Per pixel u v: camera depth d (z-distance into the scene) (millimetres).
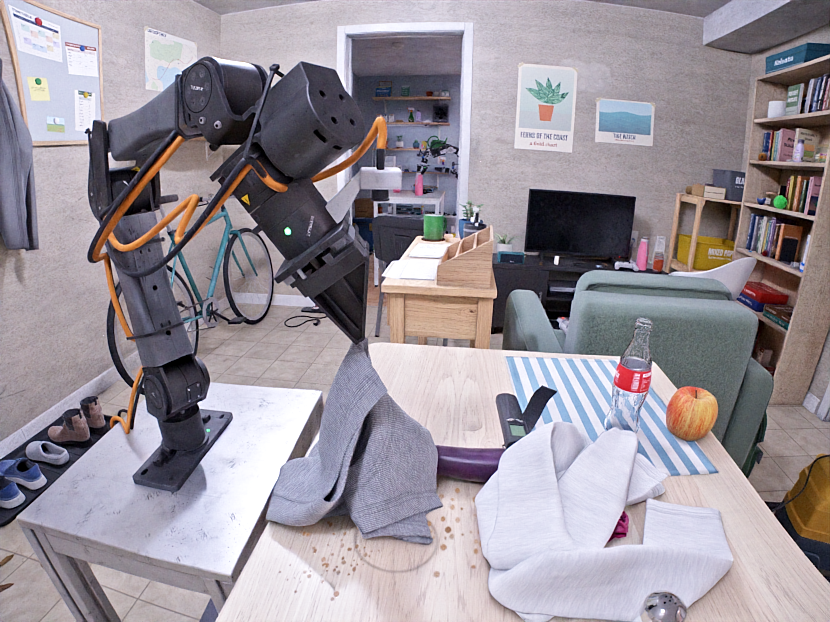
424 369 797
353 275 406
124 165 2090
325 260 349
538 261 2835
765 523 404
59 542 418
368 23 2675
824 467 1031
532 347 1259
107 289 2065
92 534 411
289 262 369
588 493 426
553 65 2630
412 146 5648
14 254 1457
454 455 500
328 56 2780
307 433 691
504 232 3053
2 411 1413
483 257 1079
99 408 1654
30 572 977
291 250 367
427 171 5550
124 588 992
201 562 404
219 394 744
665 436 585
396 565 391
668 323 1051
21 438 1491
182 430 550
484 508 443
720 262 2568
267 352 2588
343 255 349
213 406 705
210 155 2940
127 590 988
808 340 1839
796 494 1109
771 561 354
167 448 559
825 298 1756
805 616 297
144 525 440
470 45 2644
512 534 391
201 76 321
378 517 421
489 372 789
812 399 1887
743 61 2405
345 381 434
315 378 2296
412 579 375
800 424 1787
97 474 510
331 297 412
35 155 1499
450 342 2797
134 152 422
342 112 310
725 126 2580
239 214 3246
